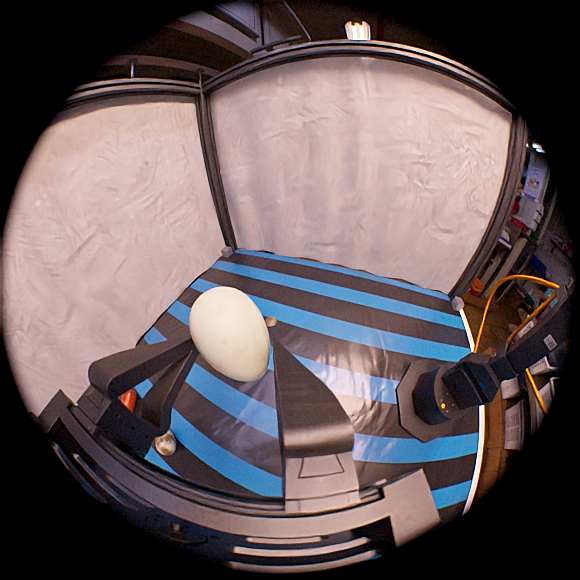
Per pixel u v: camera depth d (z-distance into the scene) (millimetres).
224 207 567
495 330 770
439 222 309
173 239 436
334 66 131
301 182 431
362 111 212
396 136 222
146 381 267
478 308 1058
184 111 243
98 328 222
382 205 375
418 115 150
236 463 163
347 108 222
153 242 366
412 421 179
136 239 308
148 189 290
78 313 164
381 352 321
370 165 314
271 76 188
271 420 235
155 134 217
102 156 119
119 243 261
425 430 153
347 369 304
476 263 268
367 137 261
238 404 259
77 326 159
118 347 284
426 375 220
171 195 371
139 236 314
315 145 329
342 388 274
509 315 790
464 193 209
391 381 264
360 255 518
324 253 570
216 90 231
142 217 306
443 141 161
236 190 515
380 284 493
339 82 168
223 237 654
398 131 209
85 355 168
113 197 202
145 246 342
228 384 291
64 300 123
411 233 384
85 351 171
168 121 222
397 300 434
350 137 280
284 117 290
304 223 532
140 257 335
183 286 525
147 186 283
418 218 344
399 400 222
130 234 286
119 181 198
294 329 394
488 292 936
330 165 357
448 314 360
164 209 368
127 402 186
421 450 127
